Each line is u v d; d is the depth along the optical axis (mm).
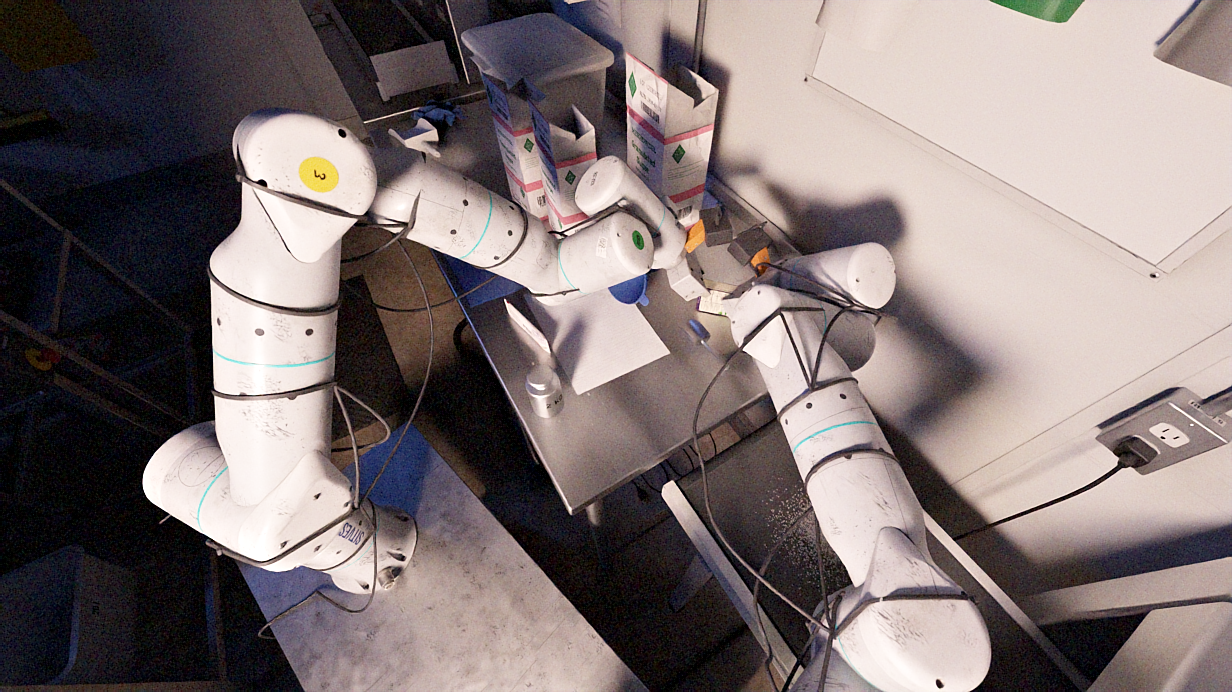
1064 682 692
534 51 1211
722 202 1206
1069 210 595
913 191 781
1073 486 763
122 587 1411
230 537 482
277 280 415
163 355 1827
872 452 478
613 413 847
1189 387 581
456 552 850
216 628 1299
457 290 1025
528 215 645
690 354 926
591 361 913
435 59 1438
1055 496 798
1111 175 545
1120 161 533
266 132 365
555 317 979
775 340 585
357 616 788
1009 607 753
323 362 480
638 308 997
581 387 878
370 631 775
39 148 2284
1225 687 447
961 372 852
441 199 535
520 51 1211
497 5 1942
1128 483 689
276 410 456
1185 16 447
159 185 2644
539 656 756
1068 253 630
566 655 757
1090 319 642
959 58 626
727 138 1121
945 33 627
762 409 1557
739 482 873
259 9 2359
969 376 841
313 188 397
